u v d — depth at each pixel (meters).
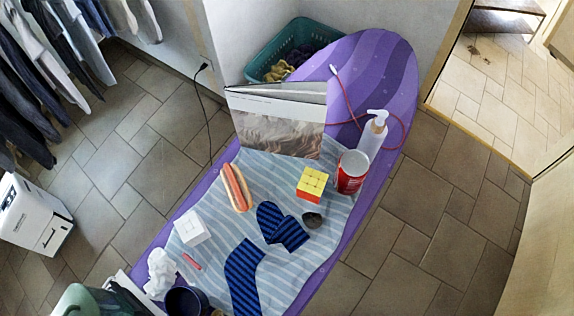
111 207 1.533
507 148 1.622
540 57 2.042
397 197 1.524
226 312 0.596
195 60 1.579
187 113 1.799
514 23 2.004
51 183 1.603
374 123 0.610
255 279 0.632
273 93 0.581
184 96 1.859
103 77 1.266
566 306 0.613
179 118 1.785
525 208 1.427
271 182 0.736
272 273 0.638
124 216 1.510
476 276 1.286
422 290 1.290
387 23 1.493
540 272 0.955
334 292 1.321
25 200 1.031
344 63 0.901
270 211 0.700
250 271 0.637
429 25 1.325
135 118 1.801
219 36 1.321
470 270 1.306
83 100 1.192
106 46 2.156
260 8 1.463
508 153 1.606
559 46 1.964
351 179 0.620
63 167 1.656
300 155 0.751
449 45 1.318
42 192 1.284
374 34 0.962
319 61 0.909
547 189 1.250
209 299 0.610
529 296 0.935
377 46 0.935
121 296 0.550
